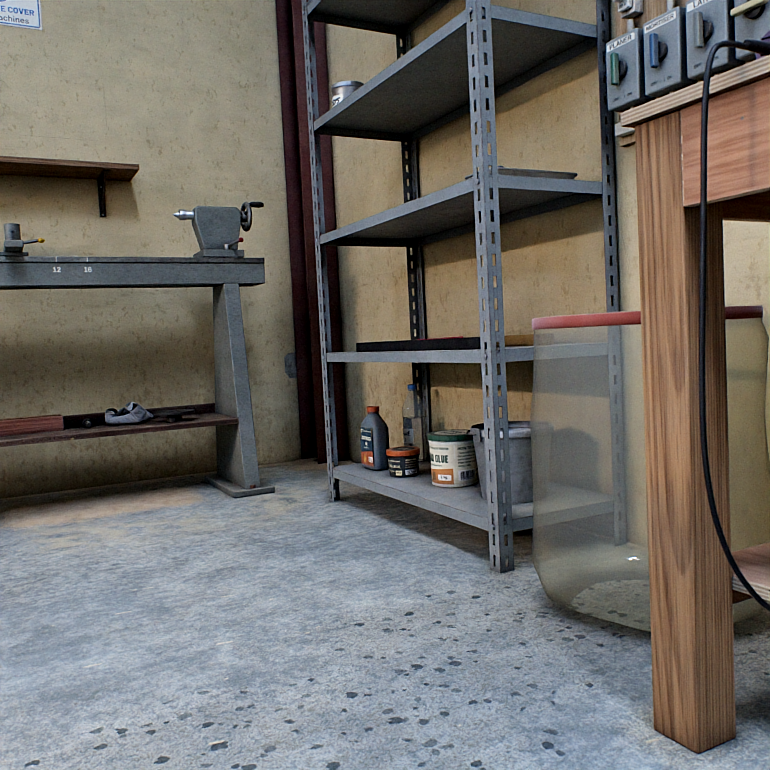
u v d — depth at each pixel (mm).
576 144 1992
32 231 2986
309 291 3322
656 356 978
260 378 3445
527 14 1733
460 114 2433
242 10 3362
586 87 1945
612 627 1389
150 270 2725
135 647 1409
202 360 3317
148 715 1143
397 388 2977
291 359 3513
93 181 3088
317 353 3348
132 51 3146
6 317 2951
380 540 2072
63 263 2589
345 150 3243
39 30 2980
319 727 1082
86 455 3102
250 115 3391
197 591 1716
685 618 966
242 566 1893
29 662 1365
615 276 1879
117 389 3153
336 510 2468
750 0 1429
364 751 1013
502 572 1737
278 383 3486
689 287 934
